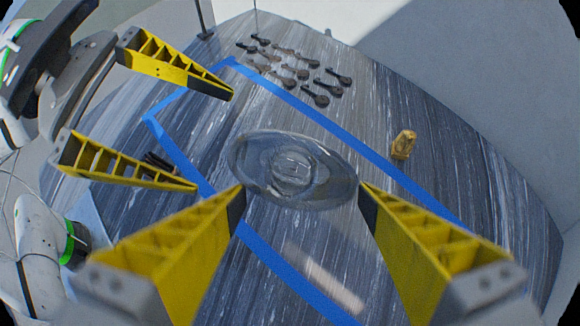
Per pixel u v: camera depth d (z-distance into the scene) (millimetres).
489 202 514
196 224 100
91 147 142
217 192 563
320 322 410
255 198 554
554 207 482
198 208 115
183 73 183
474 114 708
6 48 59
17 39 70
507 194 519
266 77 762
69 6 90
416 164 586
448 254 62
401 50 799
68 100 126
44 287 207
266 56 824
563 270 273
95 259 56
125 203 548
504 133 627
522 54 397
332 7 882
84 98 144
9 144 157
